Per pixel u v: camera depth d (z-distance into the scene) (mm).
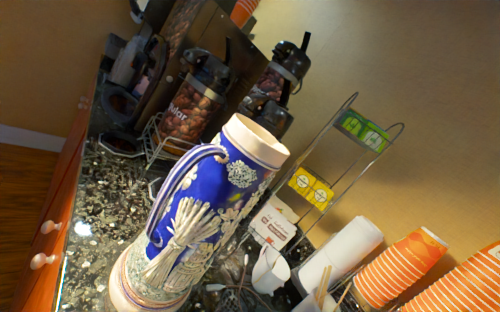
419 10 666
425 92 590
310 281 556
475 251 444
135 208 467
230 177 250
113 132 622
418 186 541
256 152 242
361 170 647
